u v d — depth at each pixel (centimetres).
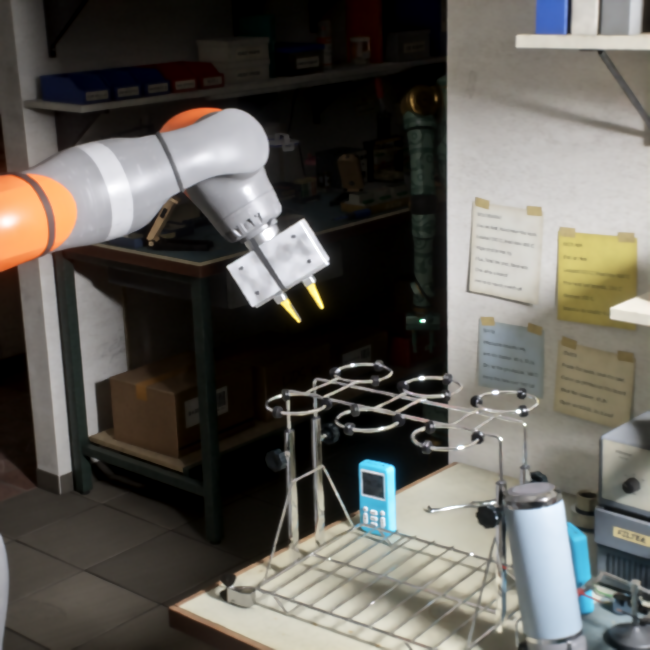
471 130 236.8
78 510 431.3
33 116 411.1
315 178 458.3
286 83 451.7
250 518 420.2
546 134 226.6
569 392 235.4
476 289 243.7
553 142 226.1
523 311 238.3
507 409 245.9
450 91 237.9
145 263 386.2
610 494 200.5
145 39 439.0
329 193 471.9
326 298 529.3
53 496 443.2
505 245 237.4
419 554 218.3
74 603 370.6
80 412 435.0
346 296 538.6
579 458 237.6
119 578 383.9
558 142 225.4
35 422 444.1
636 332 223.8
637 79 213.2
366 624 191.0
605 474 200.3
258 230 191.4
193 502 433.9
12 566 394.4
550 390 238.4
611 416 230.5
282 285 192.8
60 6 401.7
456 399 253.6
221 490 399.4
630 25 185.1
